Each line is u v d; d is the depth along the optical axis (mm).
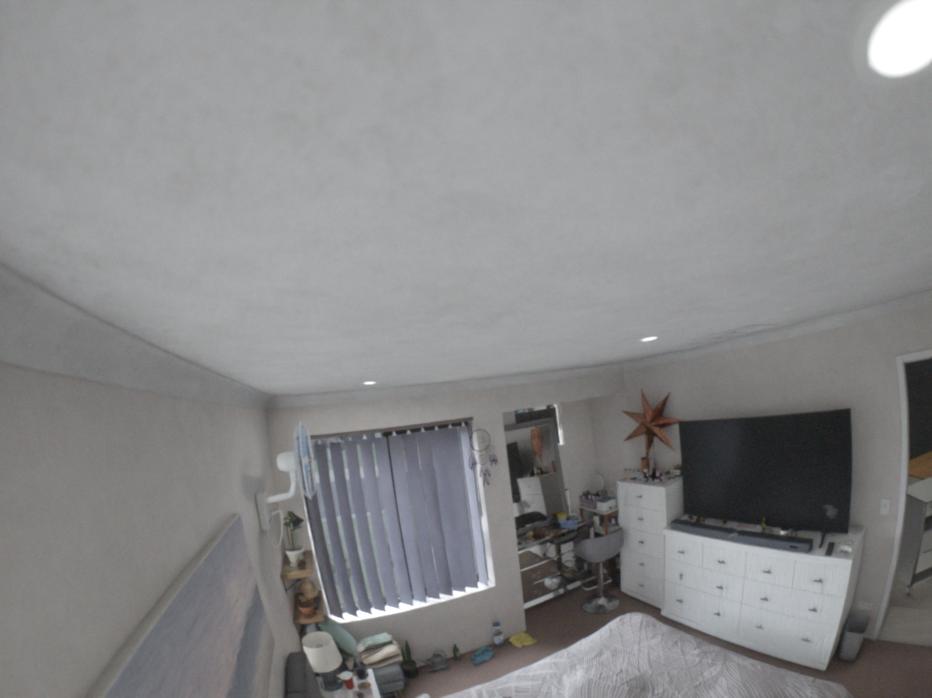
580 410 4118
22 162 86
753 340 2269
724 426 2288
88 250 202
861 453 1440
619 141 215
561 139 213
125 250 228
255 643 842
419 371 1712
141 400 578
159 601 439
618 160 238
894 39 55
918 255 427
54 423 282
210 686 442
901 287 834
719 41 116
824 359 1738
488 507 2840
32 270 183
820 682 701
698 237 395
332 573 2280
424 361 1347
